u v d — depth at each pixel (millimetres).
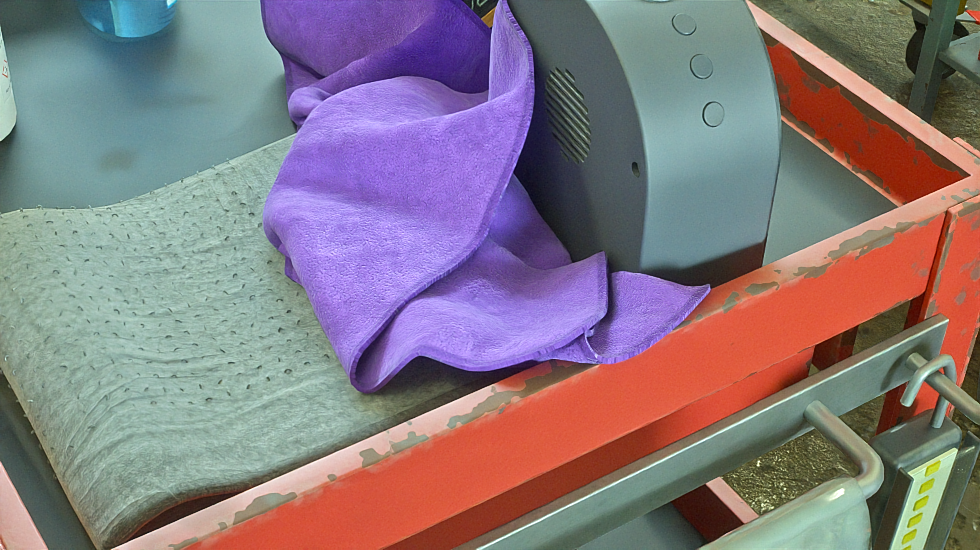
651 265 619
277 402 592
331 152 668
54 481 576
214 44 810
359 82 735
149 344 607
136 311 624
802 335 650
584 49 609
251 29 822
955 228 663
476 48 741
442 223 640
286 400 593
